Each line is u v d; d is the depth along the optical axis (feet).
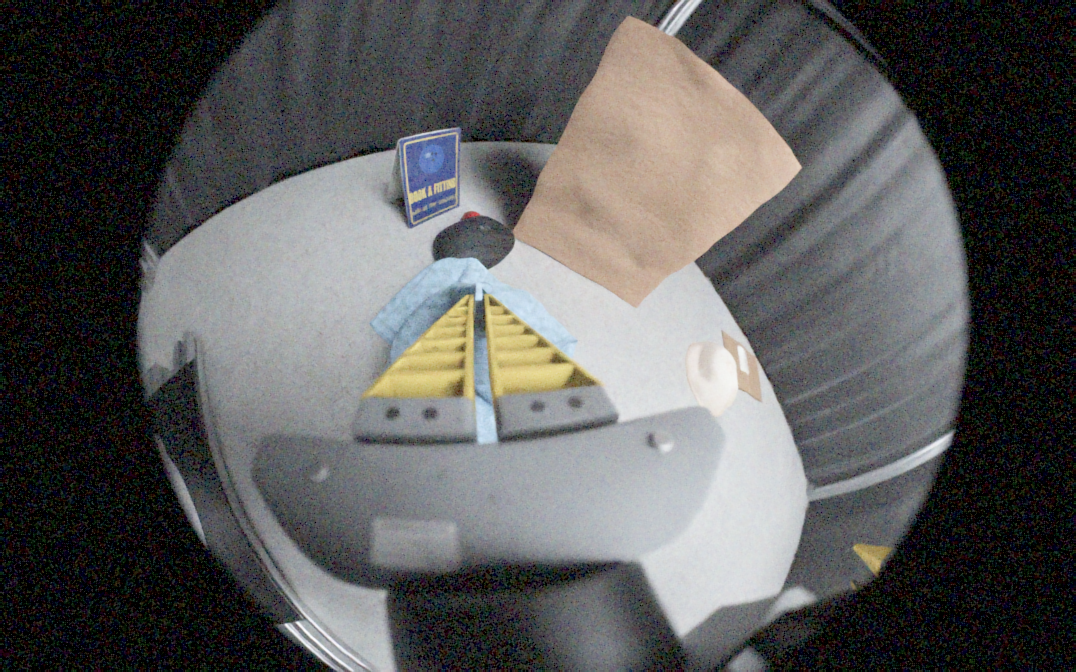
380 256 0.923
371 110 0.952
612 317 1.321
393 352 0.672
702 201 0.822
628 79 0.575
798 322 1.570
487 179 1.470
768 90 0.948
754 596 0.640
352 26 0.357
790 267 1.524
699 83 0.488
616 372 1.160
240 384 0.398
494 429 0.741
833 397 1.367
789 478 1.436
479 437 0.686
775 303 1.734
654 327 1.436
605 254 1.223
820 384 1.468
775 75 0.809
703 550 0.816
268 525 0.230
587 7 0.851
